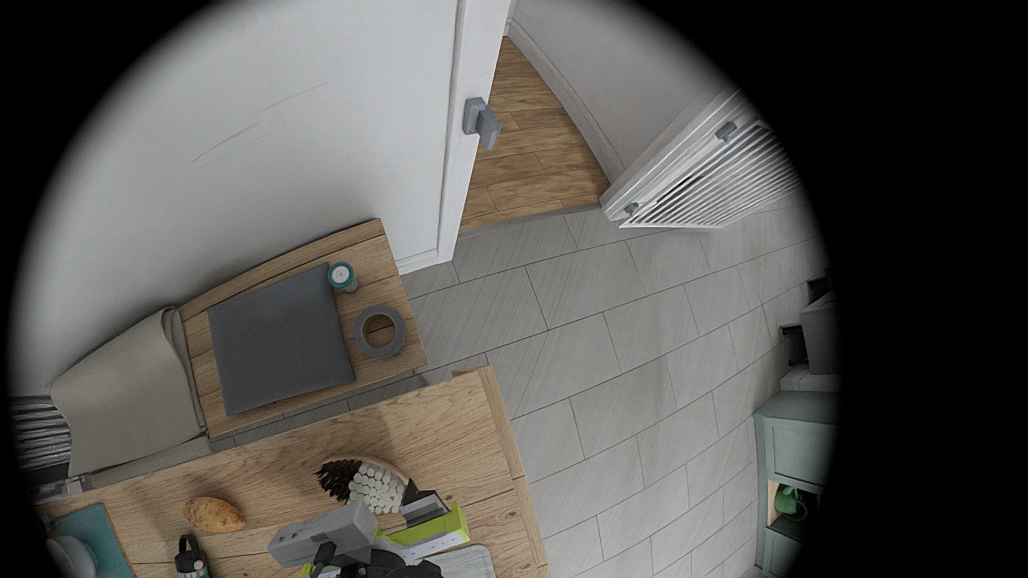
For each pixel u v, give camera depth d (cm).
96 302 45.1
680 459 107.4
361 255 64.5
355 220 65.5
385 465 32.5
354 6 18.7
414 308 110.4
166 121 22.4
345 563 18.8
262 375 58.0
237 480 34.1
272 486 34.0
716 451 107.4
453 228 83.4
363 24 21.2
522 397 109.0
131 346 55.3
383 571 18.9
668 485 107.0
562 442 108.2
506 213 111.6
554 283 110.6
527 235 111.3
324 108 32.0
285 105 29.0
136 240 37.7
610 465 107.7
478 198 111.9
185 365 63.0
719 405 108.2
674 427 108.0
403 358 63.6
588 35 74.7
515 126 113.4
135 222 34.0
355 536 16.5
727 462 107.0
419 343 63.7
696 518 106.1
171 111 21.6
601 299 110.3
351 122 36.3
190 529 33.8
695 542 105.6
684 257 110.9
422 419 34.3
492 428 34.2
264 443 34.2
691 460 107.4
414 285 110.6
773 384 108.2
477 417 34.3
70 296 38.0
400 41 24.7
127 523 33.7
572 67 93.8
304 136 35.7
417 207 68.8
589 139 110.0
